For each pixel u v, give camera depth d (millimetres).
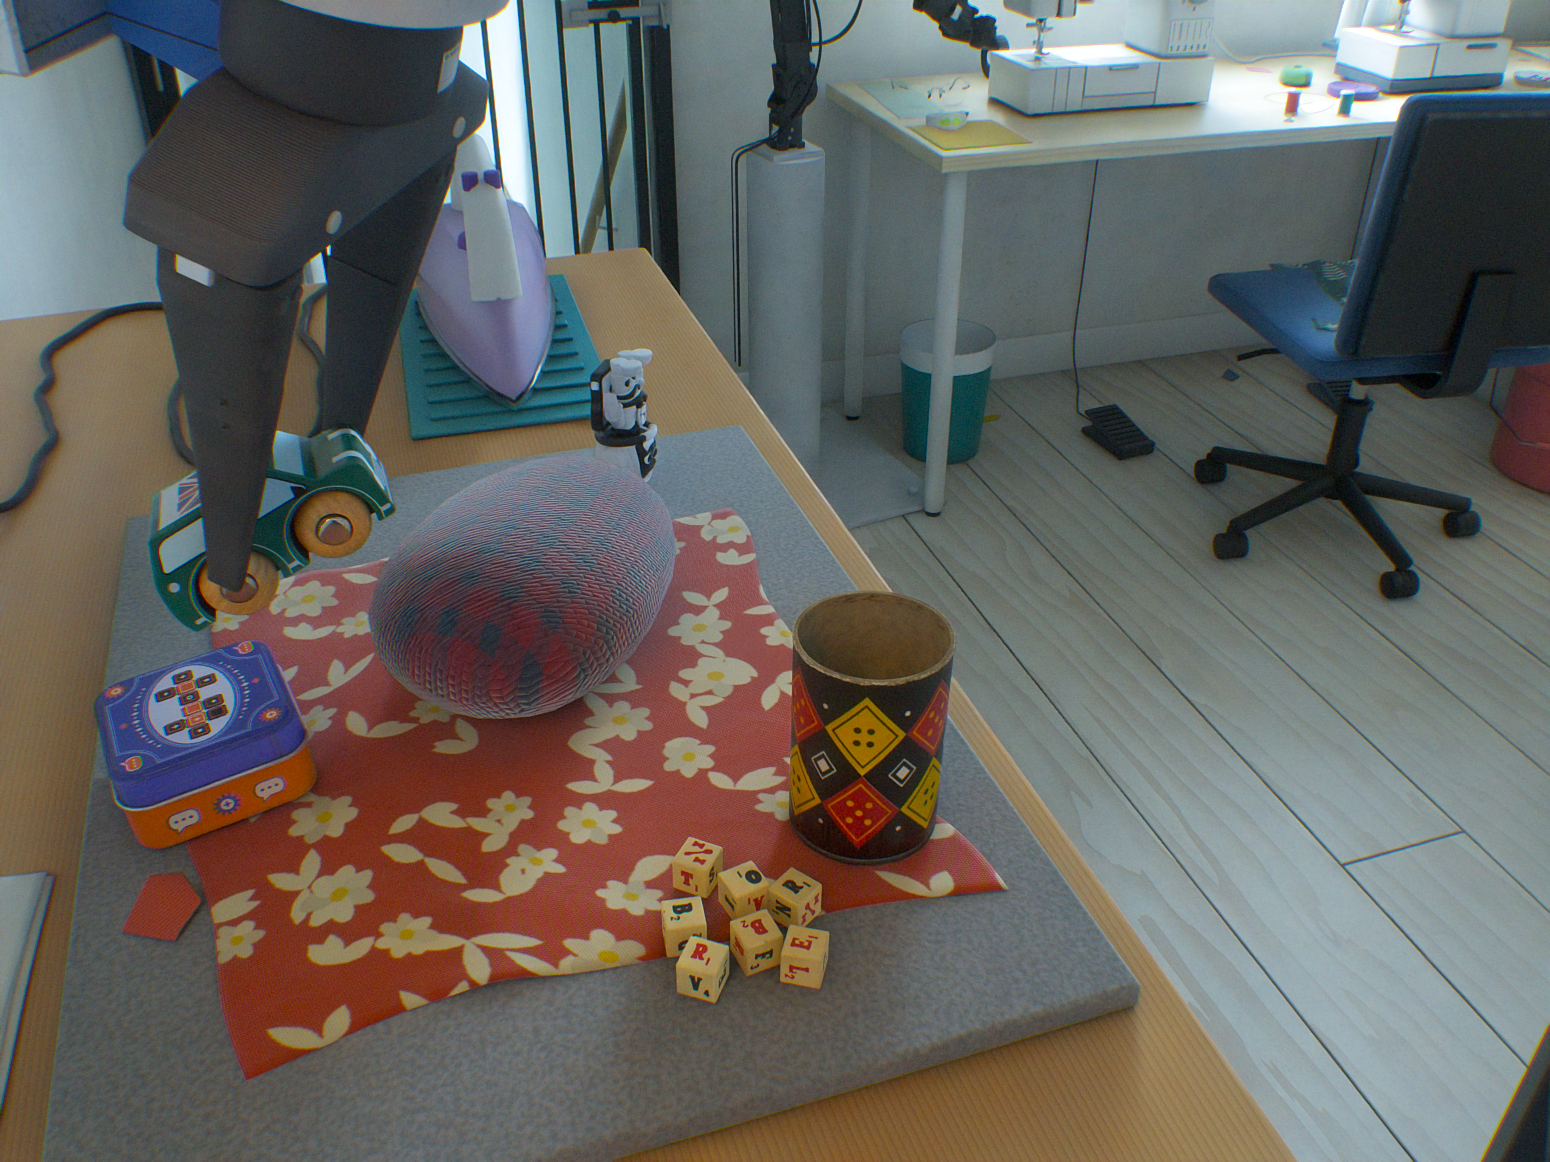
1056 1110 480
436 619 588
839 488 2739
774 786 609
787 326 2541
